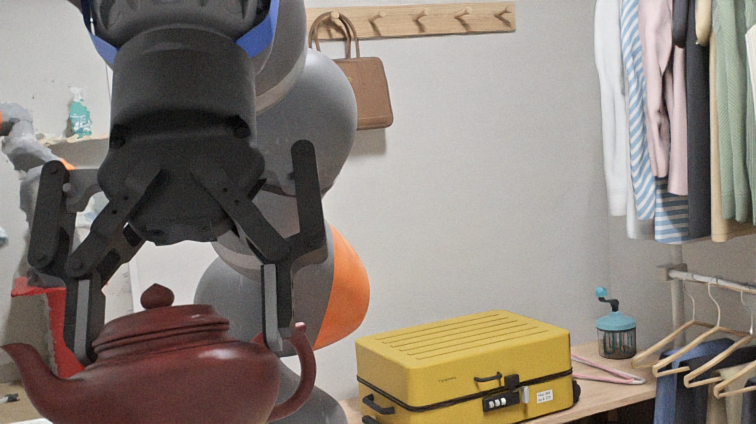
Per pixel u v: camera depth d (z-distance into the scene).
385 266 2.813
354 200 2.751
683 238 2.269
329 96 0.914
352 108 0.945
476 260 2.958
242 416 0.402
